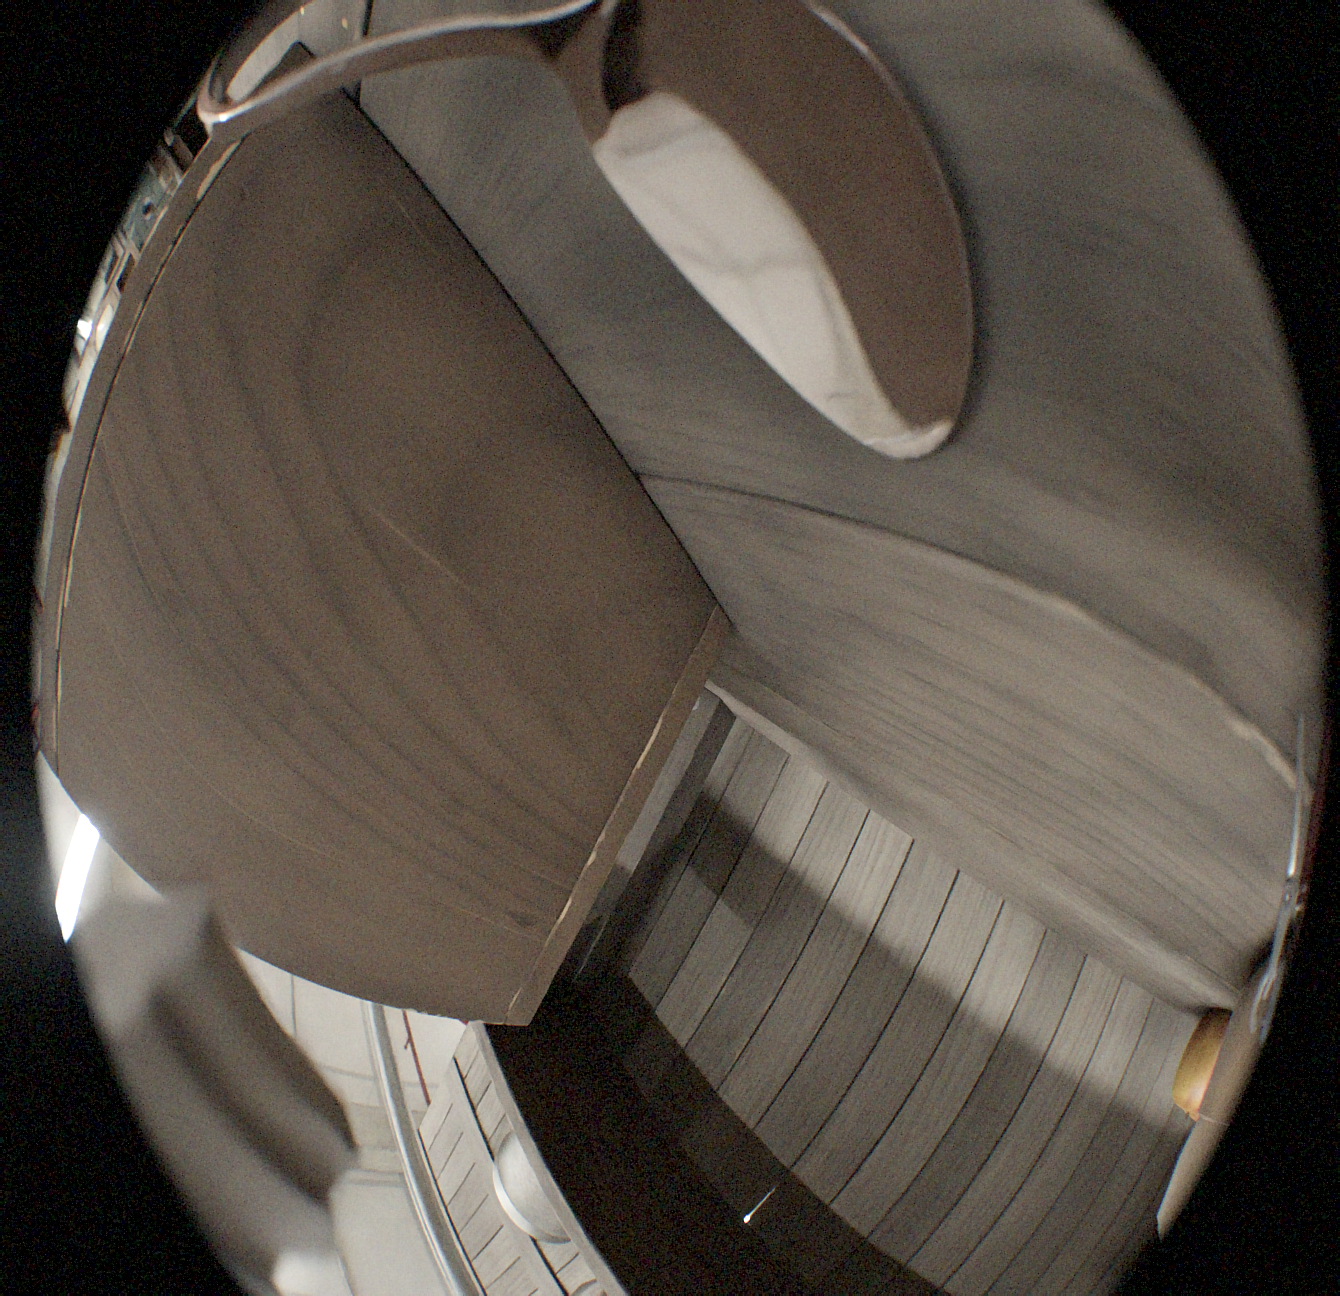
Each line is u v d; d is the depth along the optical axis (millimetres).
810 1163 267
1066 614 58
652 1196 229
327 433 79
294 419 70
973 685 102
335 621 94
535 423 124
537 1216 207
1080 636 57
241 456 60
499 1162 243
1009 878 203
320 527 84
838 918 366
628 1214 201
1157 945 83
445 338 96
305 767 93
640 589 173
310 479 79
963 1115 213
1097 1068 142
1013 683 86
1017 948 251
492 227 81
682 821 459
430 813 130
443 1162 457
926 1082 249
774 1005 362
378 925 120
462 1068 532
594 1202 197
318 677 93
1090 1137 110
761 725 408
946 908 308
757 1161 292
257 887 80
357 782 108
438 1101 526
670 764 450
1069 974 206
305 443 75
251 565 70
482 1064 515
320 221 54
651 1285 146
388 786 116
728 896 440
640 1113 319
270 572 75
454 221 84
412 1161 920
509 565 132
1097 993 177
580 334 104
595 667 167
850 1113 274
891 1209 203
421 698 120
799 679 216
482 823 147
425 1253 779
